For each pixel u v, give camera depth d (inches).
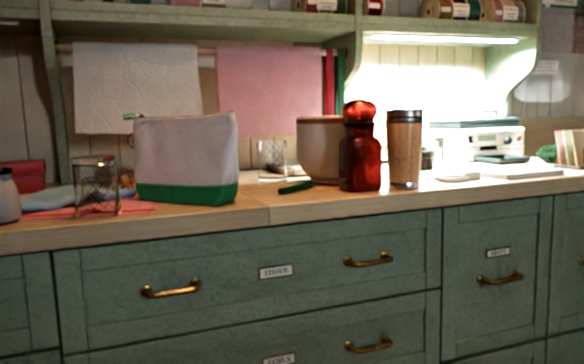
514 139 64.86
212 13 49.06
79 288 33.66
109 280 34.53
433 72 69.95
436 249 44.11
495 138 63.68
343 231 40.47
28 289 32.52
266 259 38.60
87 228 32.47
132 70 48.60
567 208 49.31
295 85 55.03
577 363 53.13
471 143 62.43
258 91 53.59
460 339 46.77
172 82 50.41
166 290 36.07
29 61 51.87
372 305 42.42
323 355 41.57
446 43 67.24
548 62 74.58
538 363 50.64
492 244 46.70
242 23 50.25
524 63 66.10
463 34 60.06
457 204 43.18
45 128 53.21
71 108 53.87
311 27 52.96
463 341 46.63
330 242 40.44
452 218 44.32
